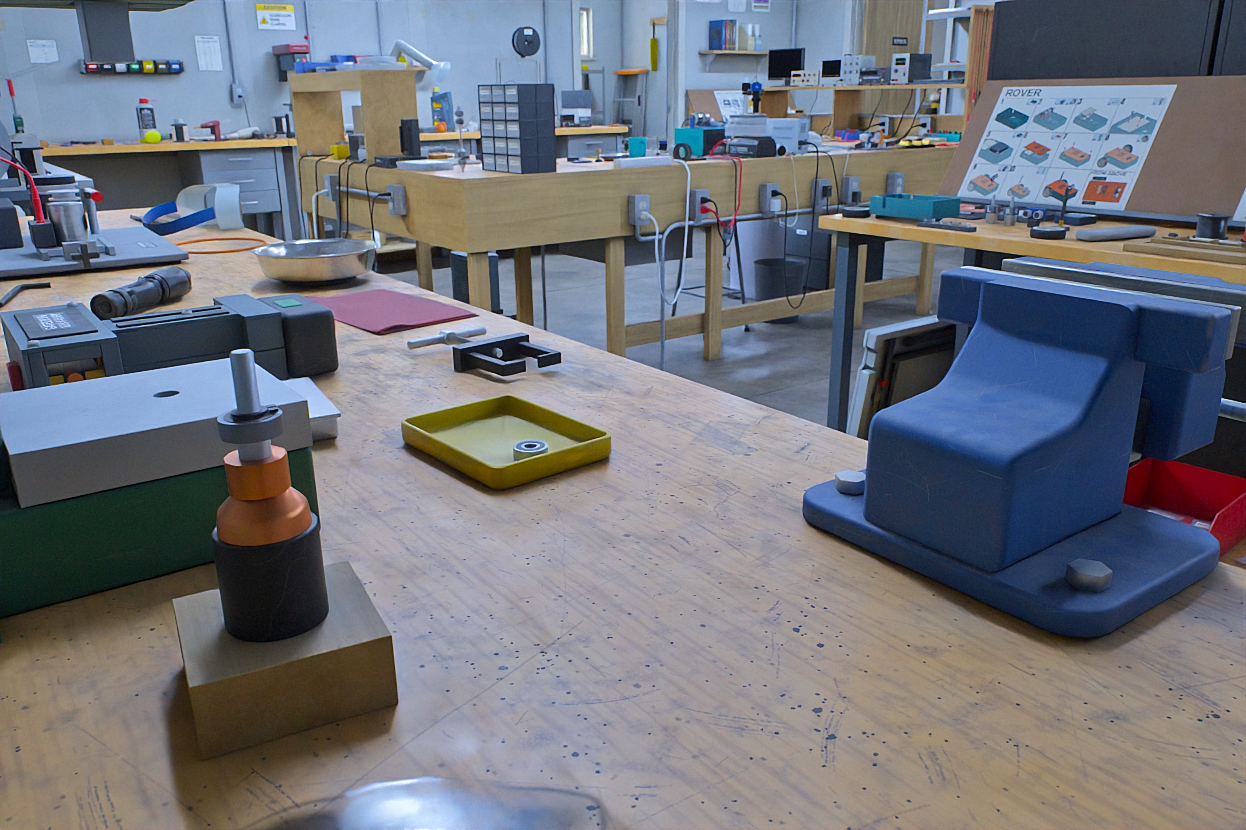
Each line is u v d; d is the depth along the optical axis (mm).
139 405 484
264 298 834
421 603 443
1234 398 2233
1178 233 1938
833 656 398
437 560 484
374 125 4035
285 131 5998
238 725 342
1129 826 304
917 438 454
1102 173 2165
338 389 769
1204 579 456
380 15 6570
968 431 444
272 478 349
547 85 3535
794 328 4919
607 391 755
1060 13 2383
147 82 5863
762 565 475
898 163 4722
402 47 4628
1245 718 356
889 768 332
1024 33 2467
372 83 3986
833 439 645
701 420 685
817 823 307
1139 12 2236
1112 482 474
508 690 378
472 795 322
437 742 348
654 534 510
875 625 420
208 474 471
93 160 5800
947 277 528
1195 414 514
